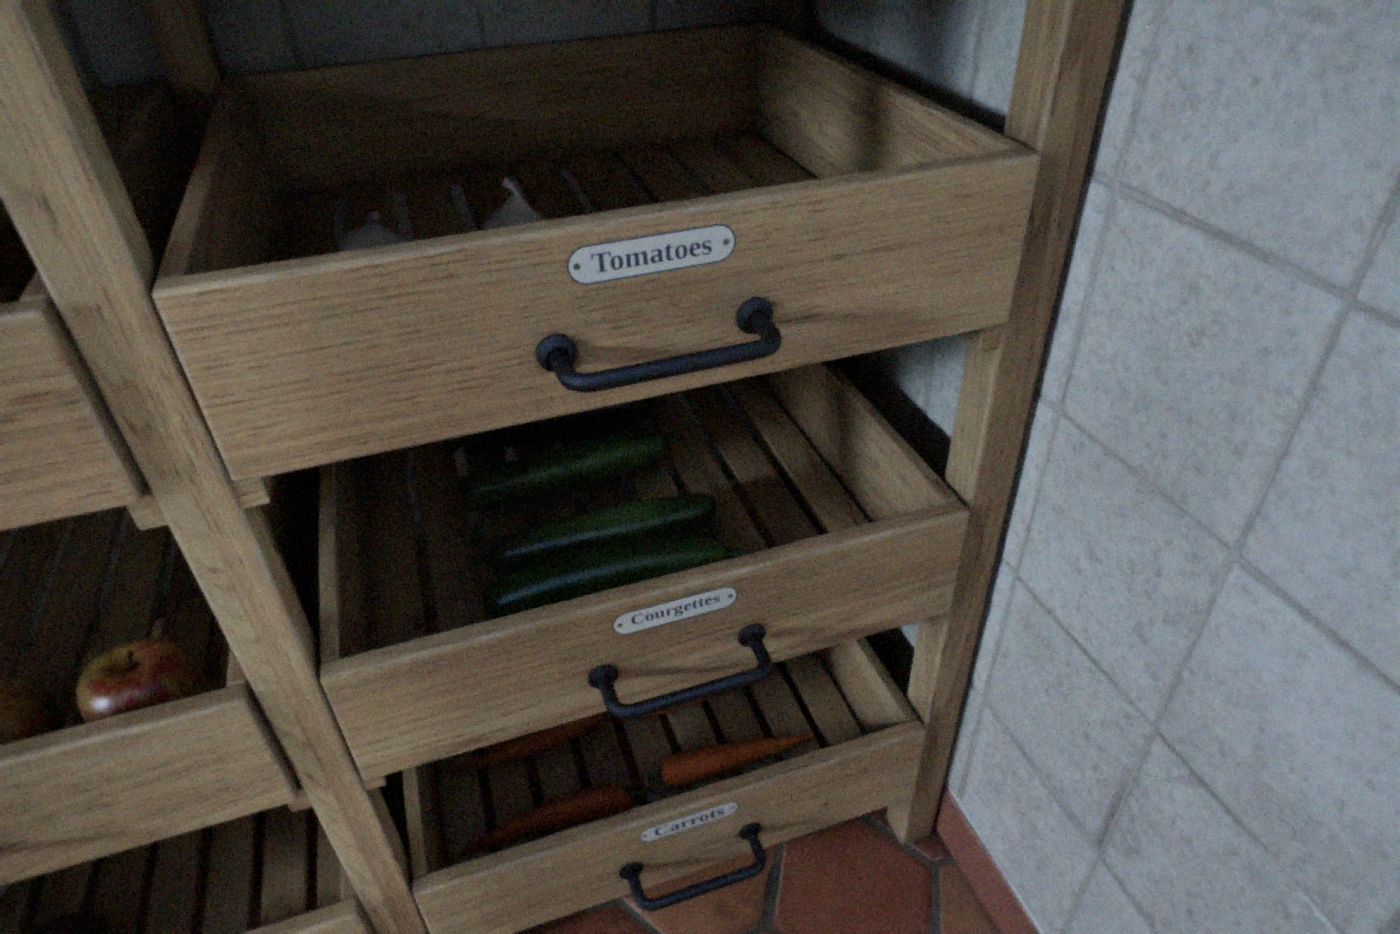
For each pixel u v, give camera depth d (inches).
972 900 34.90
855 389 30.75
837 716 36.48
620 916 34.85
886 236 19.28
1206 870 22.13
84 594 29.05
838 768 31.07
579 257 17.27
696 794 29.83
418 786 30.49
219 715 20.90
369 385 17.41
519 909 29.68
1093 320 21.67
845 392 30.76
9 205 14.10
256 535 19.11
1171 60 17.93
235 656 21.97
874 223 18.99
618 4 31.15
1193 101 17.65
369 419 17.83
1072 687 25.82
